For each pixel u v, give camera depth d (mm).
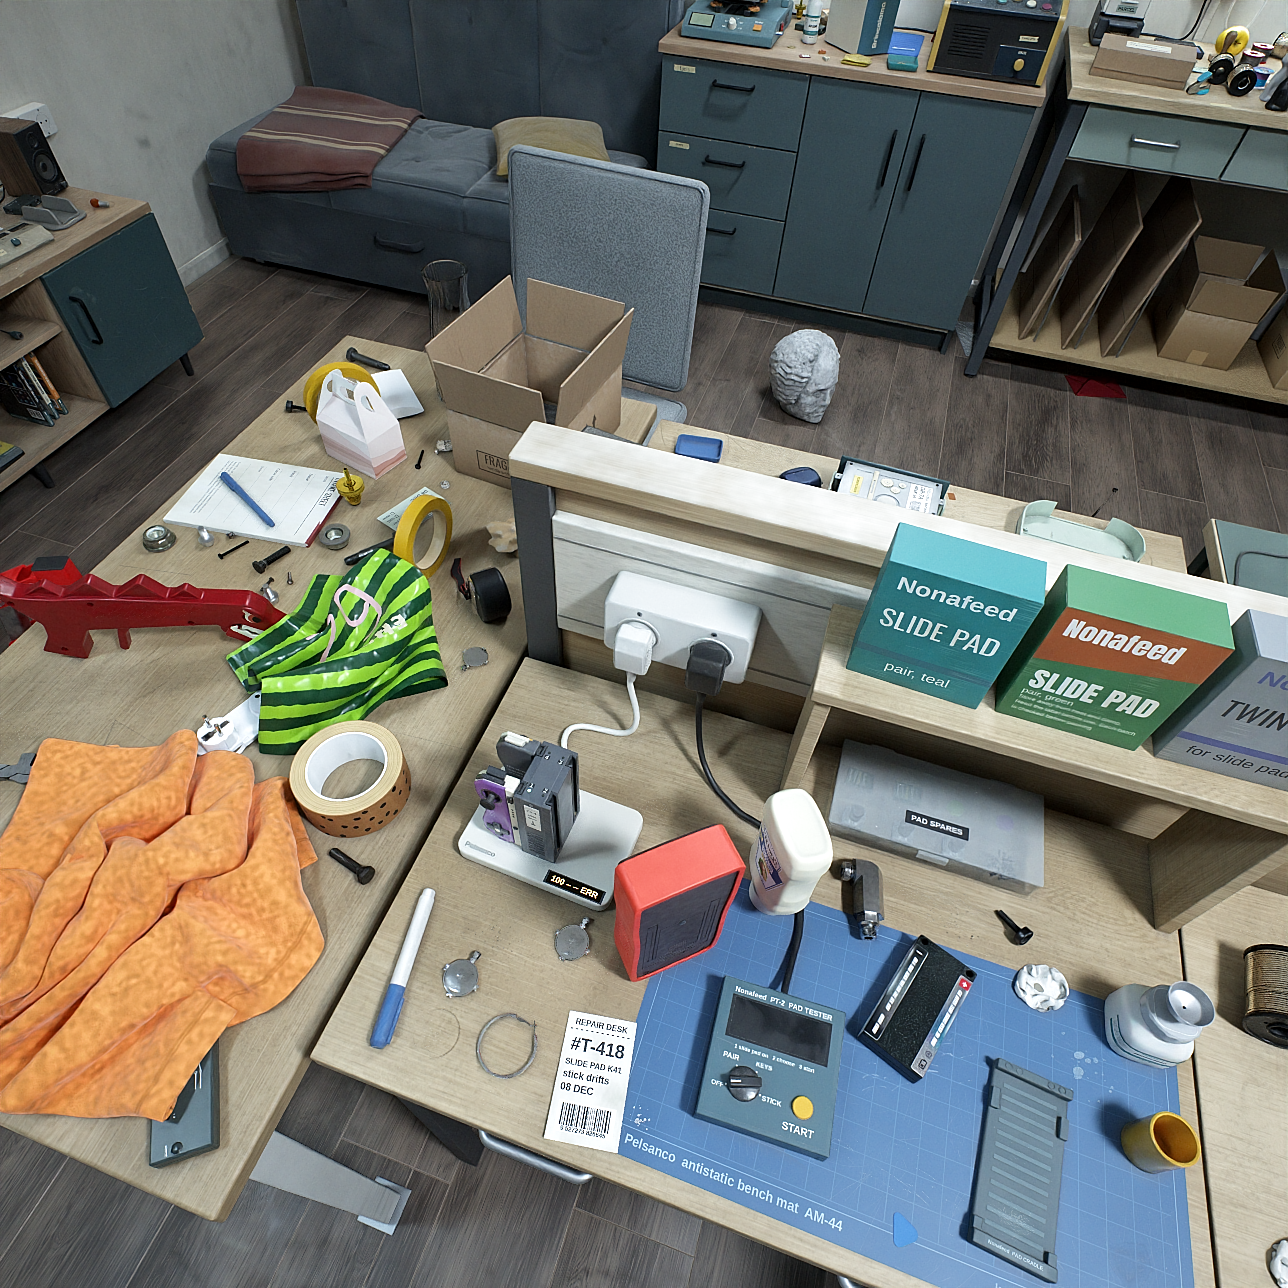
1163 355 2604
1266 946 723
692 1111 636
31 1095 632
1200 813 723
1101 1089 657
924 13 2550
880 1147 625
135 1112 633
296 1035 697
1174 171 2157
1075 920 747
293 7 3093
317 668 860
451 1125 1018
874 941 727
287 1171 795
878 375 2738
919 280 2662
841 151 2459
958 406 2638
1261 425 2632
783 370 2410
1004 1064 654
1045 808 821
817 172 2522
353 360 1358
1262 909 792
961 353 2848
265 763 866
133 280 2228
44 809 799
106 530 2128
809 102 2392
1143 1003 649
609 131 2888
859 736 861
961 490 1187
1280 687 525
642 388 2637
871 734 852
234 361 2651
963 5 2158
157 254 2279
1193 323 2508
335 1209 1220
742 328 2902
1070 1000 701
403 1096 641
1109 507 2338
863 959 717
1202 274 2656
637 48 2681
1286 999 689
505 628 999
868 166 2466
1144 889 769
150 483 2253
